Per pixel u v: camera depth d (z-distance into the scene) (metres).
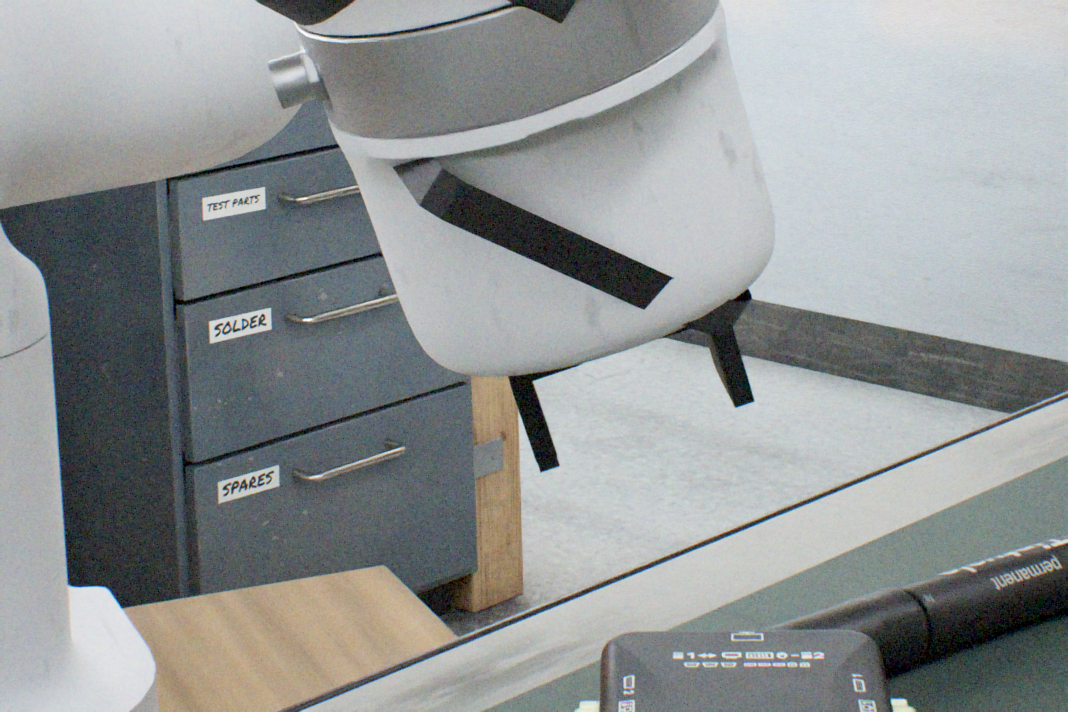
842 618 0.588
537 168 0.455
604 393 3.965
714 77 0.466
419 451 2.915
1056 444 0.779
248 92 0.673
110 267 2.696
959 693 0.588
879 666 0.544
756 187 0.478
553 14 0.433
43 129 0.634
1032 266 3.731
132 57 0.645
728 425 3.783
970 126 3.768
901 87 3.846
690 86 0.460
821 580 0.662
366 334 2.832
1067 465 0.750
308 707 0.603
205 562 2.703
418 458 2.916
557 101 0.438
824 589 0.656
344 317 2.804
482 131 0.440
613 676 0.541
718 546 0.698
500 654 0.627
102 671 0.682
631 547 3.275
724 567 0.682
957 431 3.723
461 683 0.609
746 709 0.519
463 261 0.465
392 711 0.594
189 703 0.845
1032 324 3.748
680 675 0.537
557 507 3.438
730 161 0.471
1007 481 0.737
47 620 0.657
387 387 2.866
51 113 0.633
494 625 0.648
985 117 3.746
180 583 2.703
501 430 3.055
